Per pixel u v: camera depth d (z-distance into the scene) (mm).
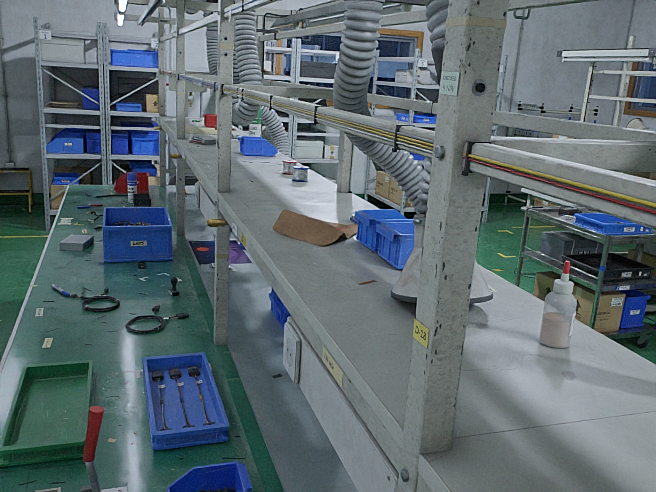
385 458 742
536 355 907
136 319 2209
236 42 2289
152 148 6408
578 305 4152
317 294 1098
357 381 818
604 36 9000
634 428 728
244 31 2276
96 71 7092
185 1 3044
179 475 1401
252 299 2493
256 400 1738
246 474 1299
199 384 1787
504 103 8796
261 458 1480
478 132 570
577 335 990
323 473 1441
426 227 619
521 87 8810
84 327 2135
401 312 1039
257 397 1754
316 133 6825
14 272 5002
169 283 2612
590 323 3999
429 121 7277
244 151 2755
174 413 1632
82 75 7060
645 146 641
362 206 1858
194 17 7255
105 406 1660
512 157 500
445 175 580
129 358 1934
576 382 832
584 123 992
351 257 1333
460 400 765
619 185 394
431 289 612
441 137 586
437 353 623
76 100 7109
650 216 372
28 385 1725
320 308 1034
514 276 5726
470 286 613
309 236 1450
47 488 1334
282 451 1514
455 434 691
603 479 629
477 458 650
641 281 4094
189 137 3319
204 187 2242
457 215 587
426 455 649
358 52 1378
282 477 1418
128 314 2267
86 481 1363
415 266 1031
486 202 7712
